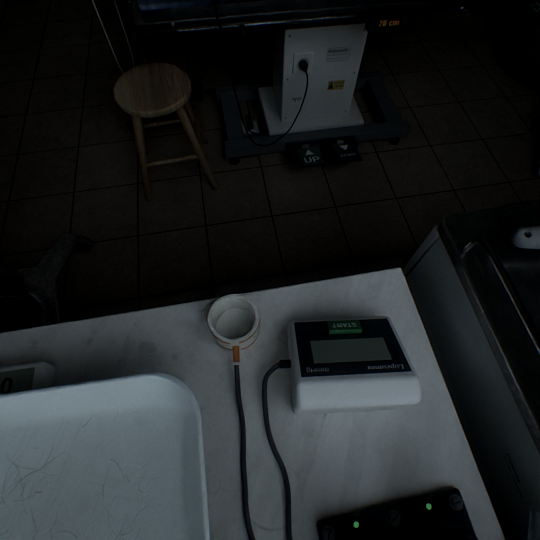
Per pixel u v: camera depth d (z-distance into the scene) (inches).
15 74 78.65
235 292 55.38
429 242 20.93
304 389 13.63
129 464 13.16
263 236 60.24
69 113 73.14
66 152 68.09
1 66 79.89
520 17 75.91
